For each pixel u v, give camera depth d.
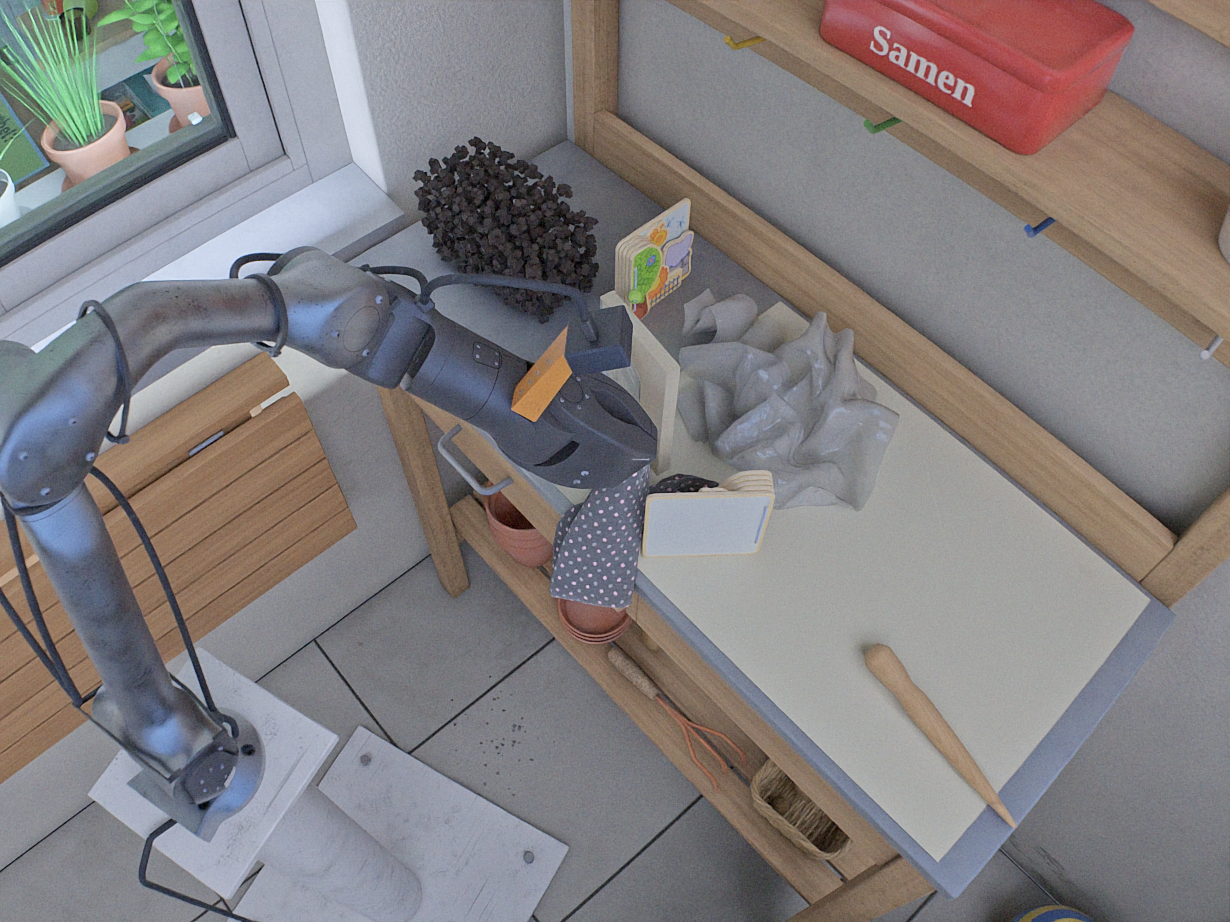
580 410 0.735
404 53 1.035
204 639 1.503
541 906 1.498
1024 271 0.849
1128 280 0.725
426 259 1.113
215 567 1.271
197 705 0.710
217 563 1.266
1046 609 0.870
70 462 0.453
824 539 0.910
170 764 0.665
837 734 0.803
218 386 1.155
